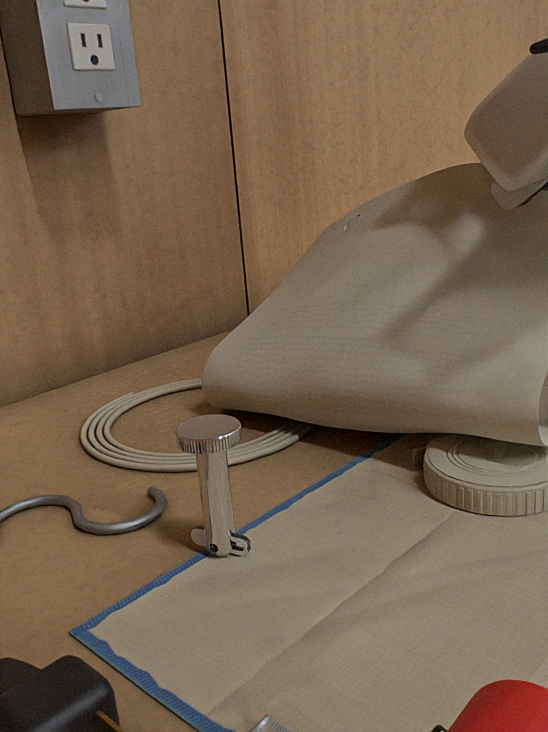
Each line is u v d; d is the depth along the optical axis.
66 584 0.292
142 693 0.230
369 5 0.755
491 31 0.943
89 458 0.409
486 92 0.957
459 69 0.900
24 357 0.530
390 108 0.809
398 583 0.273
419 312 0.371
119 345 0.590
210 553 0.303
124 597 0.280
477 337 0.347
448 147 0.909
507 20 0.969
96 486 0.374
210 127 0.625
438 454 0.343
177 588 0.281
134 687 0.233
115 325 0.584
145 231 0.592
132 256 0.586
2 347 0.517
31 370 0.536
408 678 0.226
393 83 0.806
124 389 0.520
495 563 0.280
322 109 0.727
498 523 0.307
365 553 0.294
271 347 0.415
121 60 0.493
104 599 0.280
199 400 0.485
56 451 0.422
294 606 0.264
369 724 0.210
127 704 0.226
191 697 0.225
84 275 0.557
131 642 0.253
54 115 0.519
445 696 0.218
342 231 0.468
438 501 0.328
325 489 0.349
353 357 0.373
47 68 0.455
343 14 0.728
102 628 0.262
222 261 0.659
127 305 0.590
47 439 0.441
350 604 0.263
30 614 0.275
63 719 0.186
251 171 0.668
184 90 0.599
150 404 0.486
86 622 0.266
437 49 0.859
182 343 0.639
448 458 0.337
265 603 0.268
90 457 0.410
